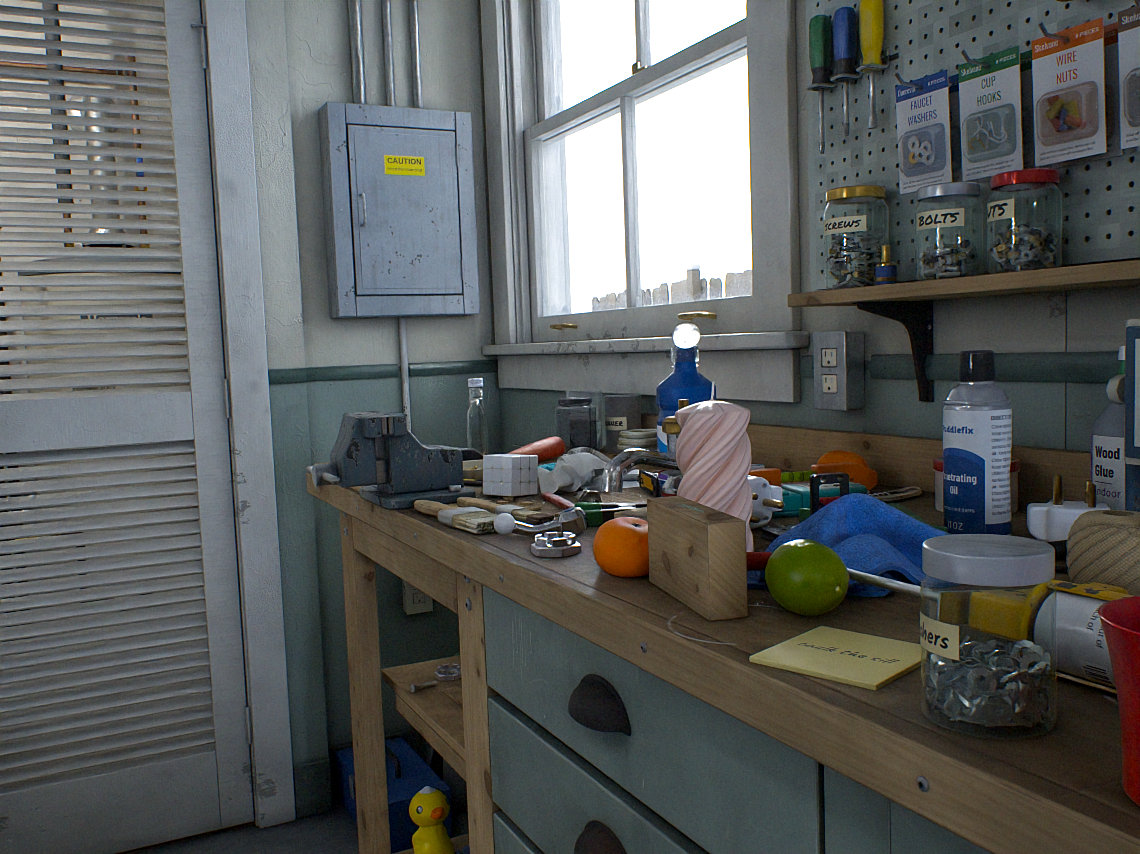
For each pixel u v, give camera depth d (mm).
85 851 2239
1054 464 1159
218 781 2358
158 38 2221
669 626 748
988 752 505
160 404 2254
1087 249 1101
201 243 2273
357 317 2494
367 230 2411
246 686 2379
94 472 2204
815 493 953
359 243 2405
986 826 482
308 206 2440
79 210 2163
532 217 2509
